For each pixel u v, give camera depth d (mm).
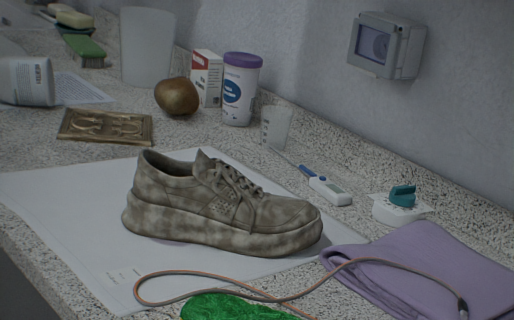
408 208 1082
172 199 908
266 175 1179
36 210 937
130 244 898
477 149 1077
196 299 756
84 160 1112
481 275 914
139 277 832
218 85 1444
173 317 772
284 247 922
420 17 1110
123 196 1019
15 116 1234
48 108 1297
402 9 1133
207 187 904
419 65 1129
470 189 1100
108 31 1835
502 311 856
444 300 841
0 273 1330
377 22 1090
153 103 1422
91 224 928
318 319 815
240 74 1322
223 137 1311
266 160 1241
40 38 1731
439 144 1129
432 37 1100
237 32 1462
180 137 1274
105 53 1571
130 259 865
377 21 1090
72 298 773
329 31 1264
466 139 1088
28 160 1078
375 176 1222
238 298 772
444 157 1126
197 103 1360
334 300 858
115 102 1390
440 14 1081
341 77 1263
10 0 2057
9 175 1019
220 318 731
